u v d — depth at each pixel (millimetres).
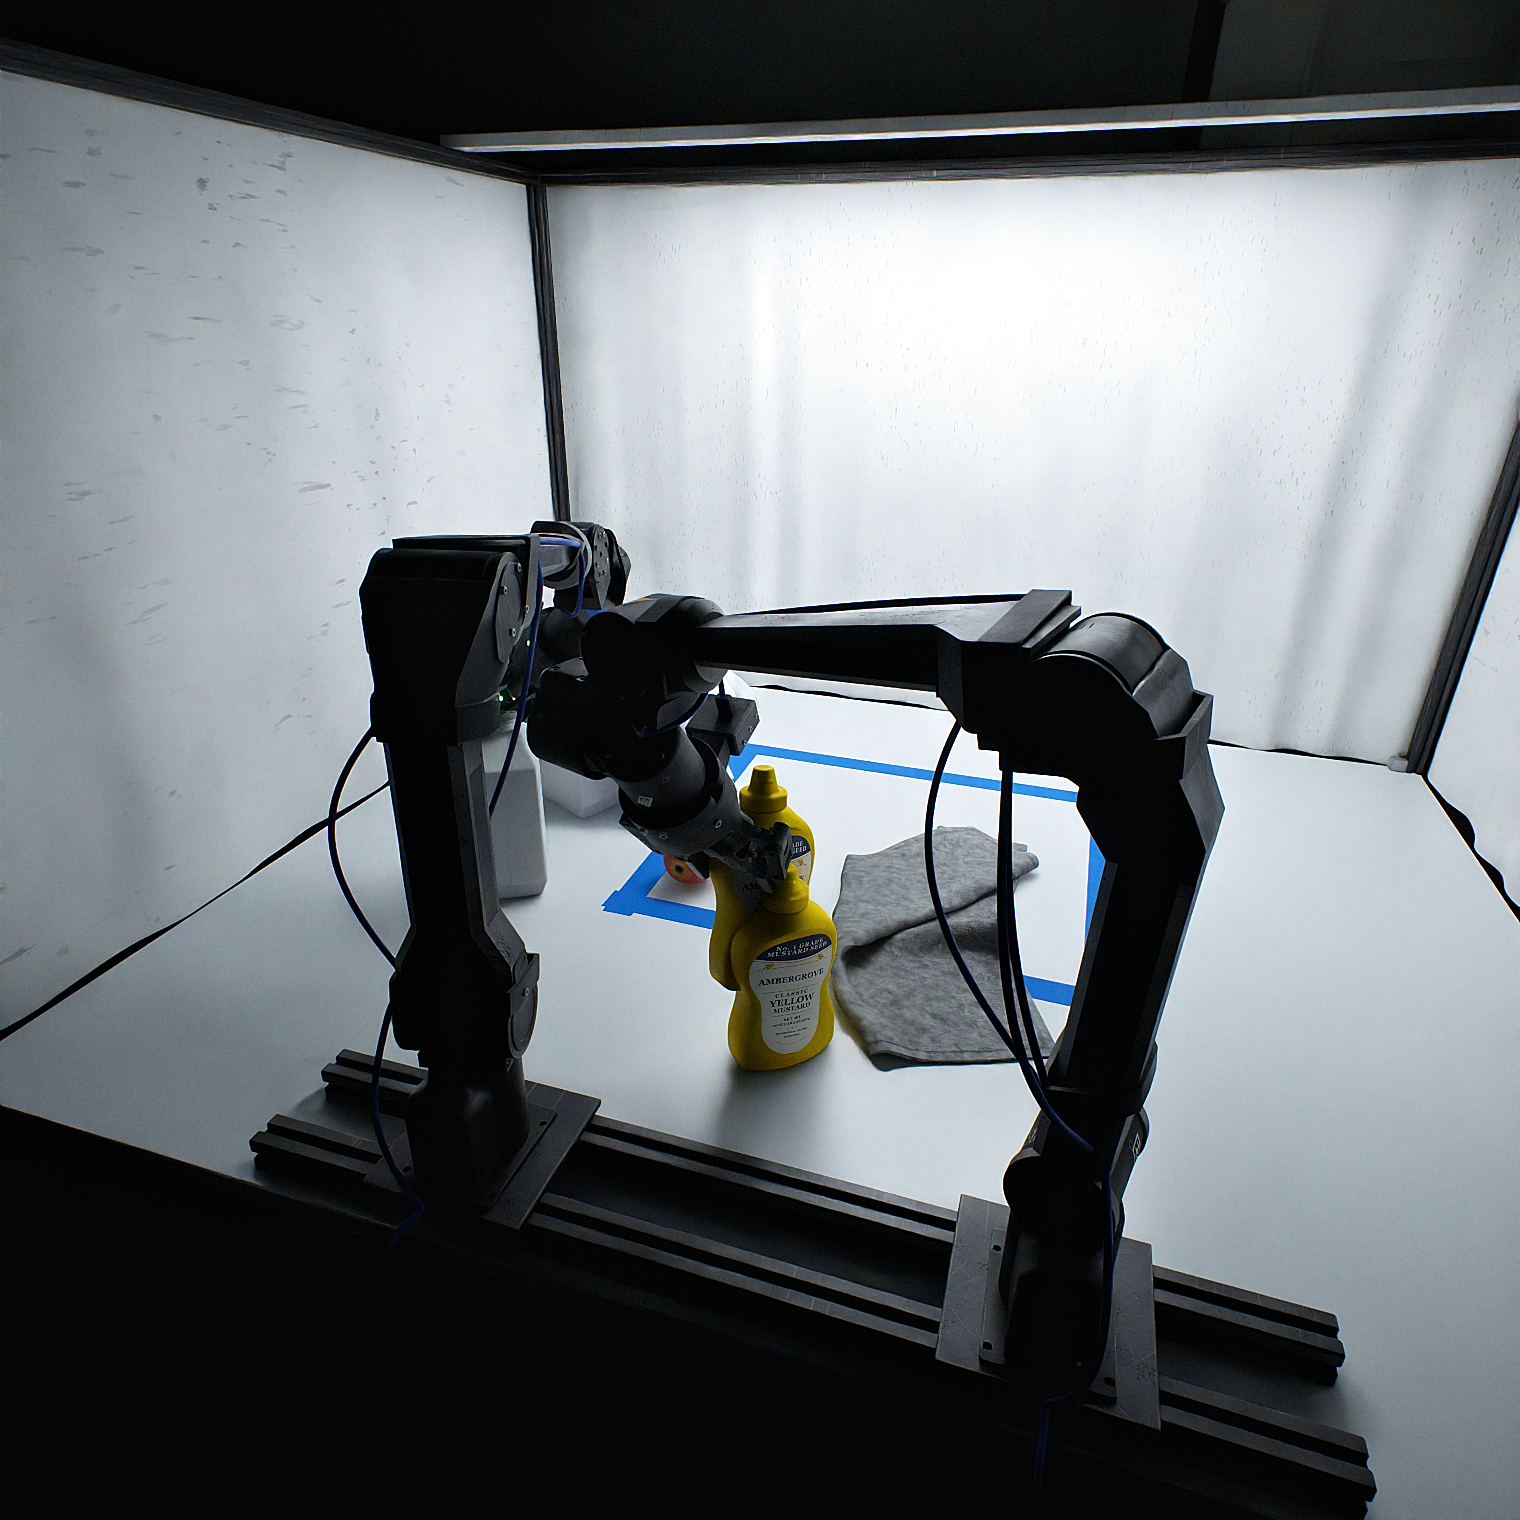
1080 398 1379
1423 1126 807
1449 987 972
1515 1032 914
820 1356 624
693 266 1467
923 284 1382
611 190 1461
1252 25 1257
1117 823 445
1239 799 1337
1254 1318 620
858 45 1390
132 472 933
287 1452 1119
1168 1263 688
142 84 867
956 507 1486
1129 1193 741
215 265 995
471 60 1553
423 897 623
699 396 1544
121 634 941
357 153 1143
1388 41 1229
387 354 1233
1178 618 1452
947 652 467
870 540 1549
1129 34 1296
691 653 563
